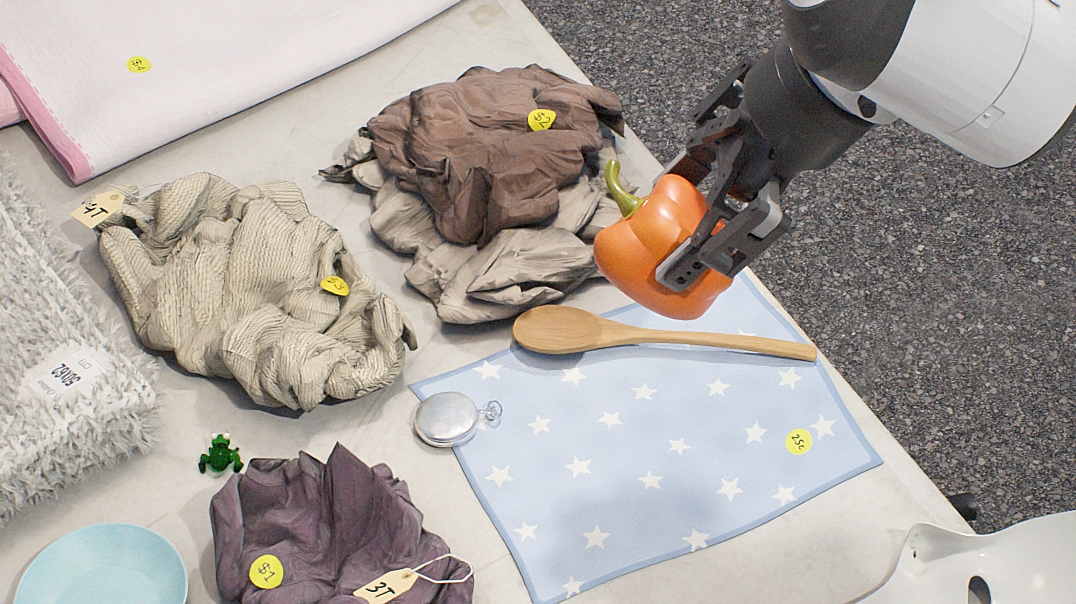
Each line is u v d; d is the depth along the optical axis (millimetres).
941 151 2830
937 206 2761
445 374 1598
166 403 1598
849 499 1499
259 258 1626
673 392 1573
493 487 1523
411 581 1415
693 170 1419
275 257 1620
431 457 1547
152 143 1768
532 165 1671
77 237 1723
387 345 1563
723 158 1366
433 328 1632
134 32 1806
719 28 3025
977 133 1166
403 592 1419
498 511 1508
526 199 1659
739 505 1499
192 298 1610
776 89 1300
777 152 1312
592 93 1722
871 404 2546
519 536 1493
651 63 2984
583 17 3060
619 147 1755
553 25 3052
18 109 1799
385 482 1443
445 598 1441
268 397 1564
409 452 1552
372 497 1452
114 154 1750
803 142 1303
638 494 1512
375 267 1680
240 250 1633
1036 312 2628
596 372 1591
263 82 1798
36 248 1686
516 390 1584
